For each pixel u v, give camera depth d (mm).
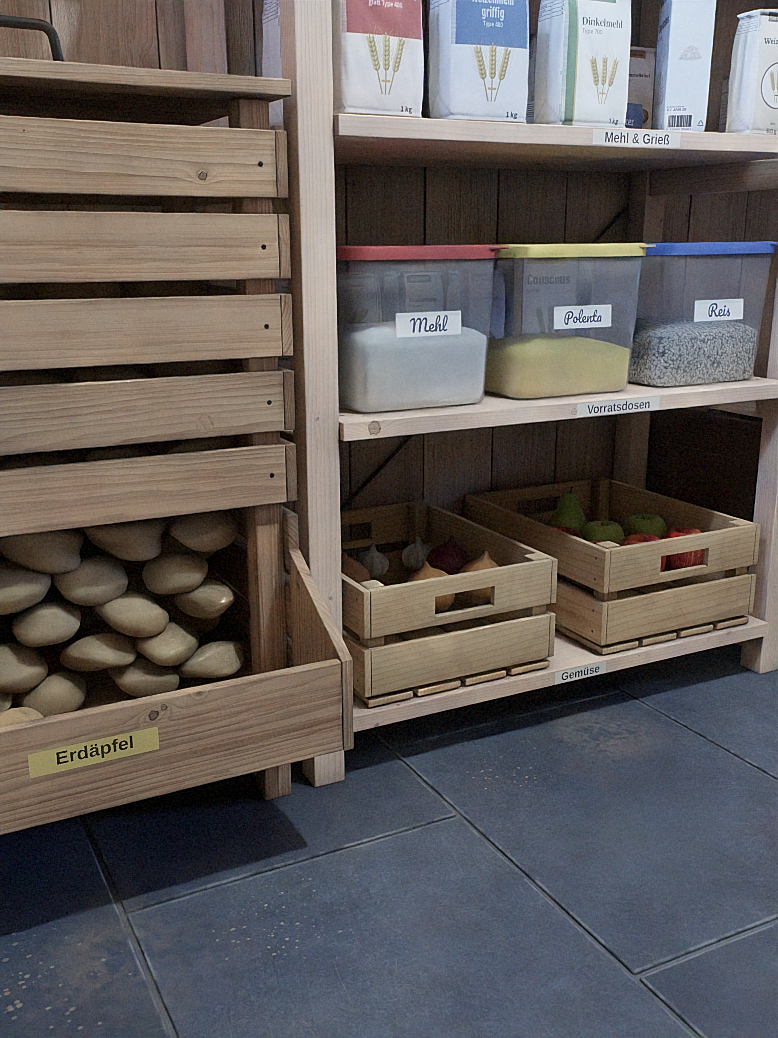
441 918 1050
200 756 1036
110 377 1089
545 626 1406
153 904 1078
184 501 1116
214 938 1022
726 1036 899
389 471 1686
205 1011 927
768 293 1976
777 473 1550
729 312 1459
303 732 1085
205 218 1056
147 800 1272
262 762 1071
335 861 1145
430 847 1171
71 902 1080
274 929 1034
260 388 1126
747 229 1916
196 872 1127
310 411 1174
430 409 1279
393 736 1431
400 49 1139
